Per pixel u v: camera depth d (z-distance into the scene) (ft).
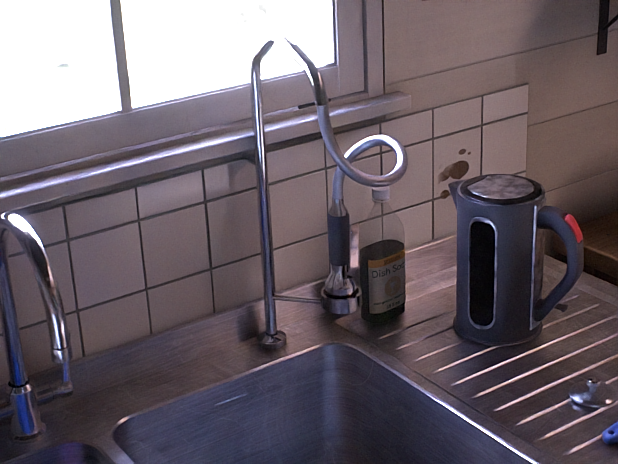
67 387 5.252
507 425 5.175
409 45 6.065
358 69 5.954
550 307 5.761
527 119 6.733
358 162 6.090
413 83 6.160
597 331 5.947
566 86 6.848
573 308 6.195
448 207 6.573
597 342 5.825
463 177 6.570
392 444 5.772
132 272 5.493
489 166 6.661
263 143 5.501
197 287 5.738
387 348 5.876
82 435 5.214
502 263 5.665
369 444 5.955
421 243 6.538
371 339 5.972
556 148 6.963
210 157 5.437
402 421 5.652
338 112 5.803
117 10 5.094
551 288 6.415
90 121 5.176
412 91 6.173
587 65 6.897
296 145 5.825
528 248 5.667
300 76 5.759
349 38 5.860
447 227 6.617
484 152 6.603
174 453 5.550
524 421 5.191
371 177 5.064
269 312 5.845
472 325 5.869
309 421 5.991
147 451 5.457
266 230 5.669
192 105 5.452
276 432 5.882
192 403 5.534
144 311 5.601
